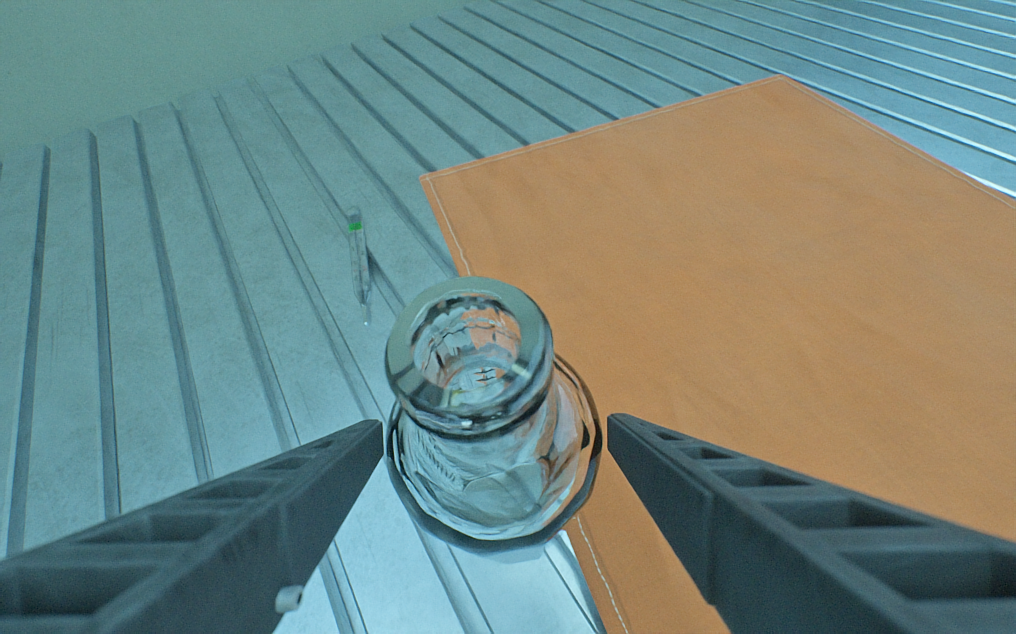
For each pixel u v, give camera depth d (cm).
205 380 24.7
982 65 38.4
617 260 27.6
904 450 19.2
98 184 40.2
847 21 46.0
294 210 33.7
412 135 39.1
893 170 30.7
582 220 30.2
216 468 21.4
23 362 26.7
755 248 27.2
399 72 47.3
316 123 41.9
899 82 37.8
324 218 32.8
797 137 34.0
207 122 43.9
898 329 22.9
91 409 24.1
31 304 30.1
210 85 54.2
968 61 39.0
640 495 7.5
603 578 17.2
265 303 27.9
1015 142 31.6
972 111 34.4
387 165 36.5
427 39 54.1
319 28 56.7
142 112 46.5
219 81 54.5
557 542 19.2
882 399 20.7
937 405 20.3
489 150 36.6
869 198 29.2
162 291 29.6
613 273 27.0
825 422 20.3
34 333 28.9
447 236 30.3
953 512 17.6
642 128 36.6
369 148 38.3
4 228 35.4
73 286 30.4
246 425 22.7
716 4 51.6
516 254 28.7
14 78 44.3
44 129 48.2
